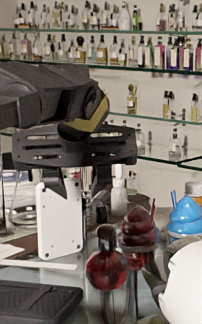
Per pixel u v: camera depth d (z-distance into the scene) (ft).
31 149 2.394
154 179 7.807
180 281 1.990
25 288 2.525
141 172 7.914
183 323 1.913
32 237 3.275
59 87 1.852
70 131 2.240
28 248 3.103
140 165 7.899
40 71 1.919
